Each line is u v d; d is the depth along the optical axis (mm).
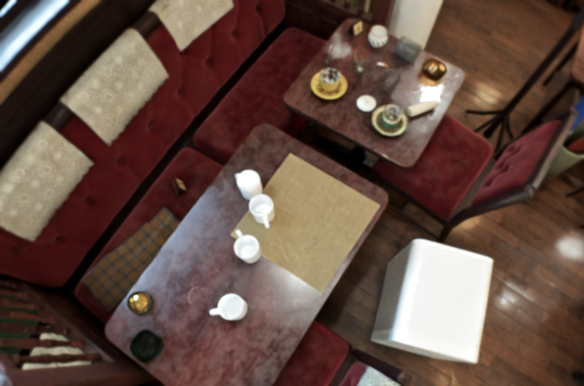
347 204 1216
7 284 1125
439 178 1489
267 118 1556
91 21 957
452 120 1565
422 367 1689
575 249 1824
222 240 1191
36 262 1167
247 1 1390
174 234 1199
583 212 1878
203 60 1372
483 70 2123
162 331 1119
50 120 992
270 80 1611
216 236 1195
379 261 1822
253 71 1623
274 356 1096
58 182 1089
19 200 1006
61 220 1179
